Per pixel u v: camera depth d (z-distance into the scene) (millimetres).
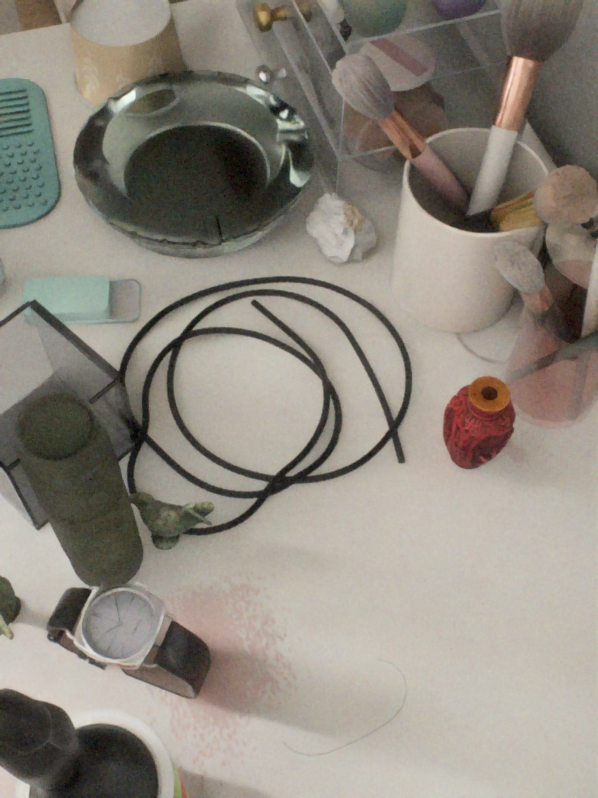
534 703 500
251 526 549
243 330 615
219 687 501
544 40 536
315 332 621
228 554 540
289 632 517
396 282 620
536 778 481
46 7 877
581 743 490
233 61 755
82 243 656
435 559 541
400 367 608
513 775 482
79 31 689
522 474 570
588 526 553
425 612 525
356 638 516
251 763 482
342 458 573
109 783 365
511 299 616
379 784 478
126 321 621
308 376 603
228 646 512
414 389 600
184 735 488
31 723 278
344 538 546
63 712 305
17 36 765
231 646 513
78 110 723
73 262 647
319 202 649
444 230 542
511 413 529
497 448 540
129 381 599
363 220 638
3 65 747
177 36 770
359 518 553
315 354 602
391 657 511
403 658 511
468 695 502
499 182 576
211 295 635
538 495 563
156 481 563
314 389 598
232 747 486
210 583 531
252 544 543
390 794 476
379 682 504
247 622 520
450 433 542
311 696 500
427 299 600
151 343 614
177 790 389
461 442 531
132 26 693
